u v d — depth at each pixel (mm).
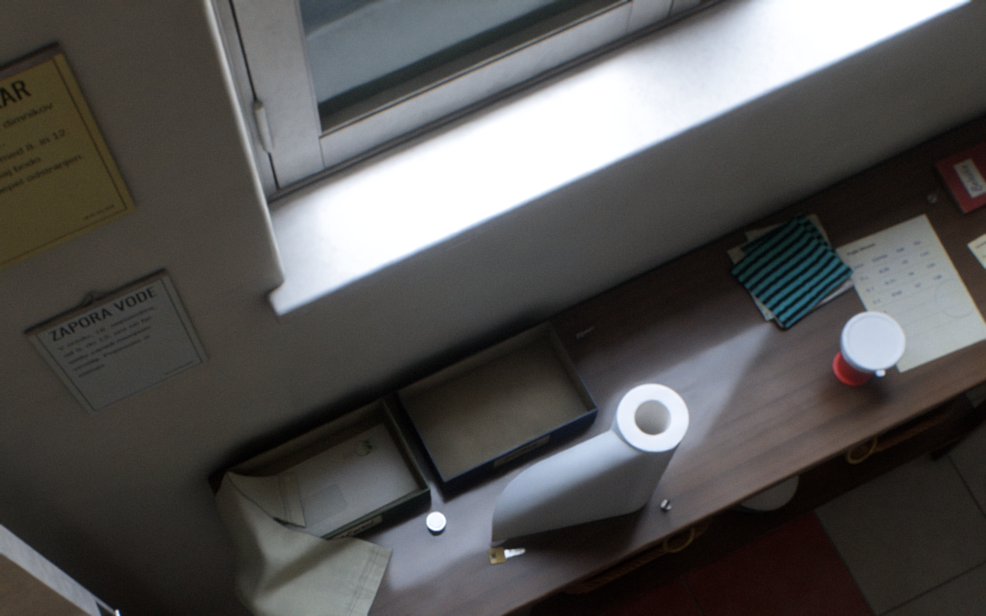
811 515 2550
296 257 1278
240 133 1010
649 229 1586
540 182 1297
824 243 1698
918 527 2544
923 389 1672
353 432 1656
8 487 1403
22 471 1383
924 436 2387
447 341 1613
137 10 834
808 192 1729
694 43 1334
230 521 1618
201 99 947
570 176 1299
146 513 1671
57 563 1687
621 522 1631
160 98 925
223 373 1393
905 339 1688
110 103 904
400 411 1665
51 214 984
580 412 1662
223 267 1186
